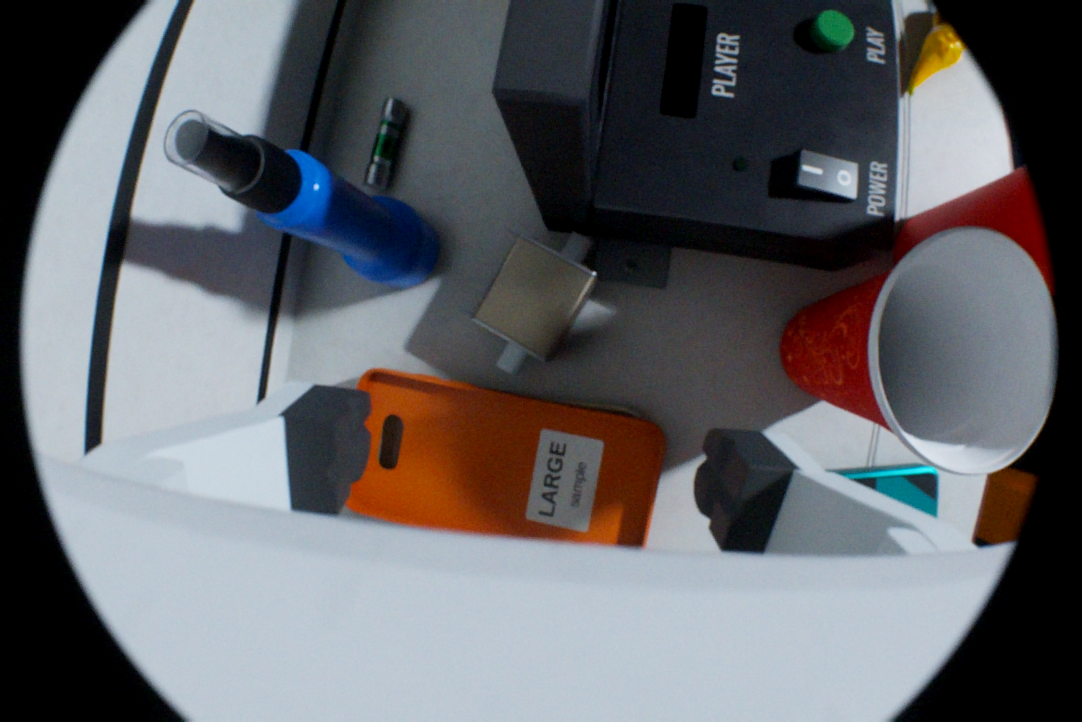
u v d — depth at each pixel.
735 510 0.076
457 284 0.256
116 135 0.140
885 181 0.180
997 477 0.605
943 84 0.223
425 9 0.263
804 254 0.209
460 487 0.241
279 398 0.073
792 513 0.072
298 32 0.222
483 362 0.254
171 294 0.180
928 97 0.225
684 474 0.239
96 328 0.156
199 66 0.168
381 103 0.265
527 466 0.237
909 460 0.224
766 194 0.187
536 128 0.130
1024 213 0.134
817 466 0.073
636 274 0.241
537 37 0.114
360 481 0.248
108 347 0.154
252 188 0.133
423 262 0.240
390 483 0.246
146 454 0.050
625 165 0.194
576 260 0.231
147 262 0.166
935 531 0.055
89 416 0.155
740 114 0.189
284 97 0.224
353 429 0.080
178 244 0.179
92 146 0.131
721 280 0.238
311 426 0.068
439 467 0.243
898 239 0.223
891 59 0.180
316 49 0.239
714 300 0.239
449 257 0.257
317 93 0.255
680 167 0.191
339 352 0.264
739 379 0.236
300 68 0.231
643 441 0.230
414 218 0.230
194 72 0.167
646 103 0.194
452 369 0.256
